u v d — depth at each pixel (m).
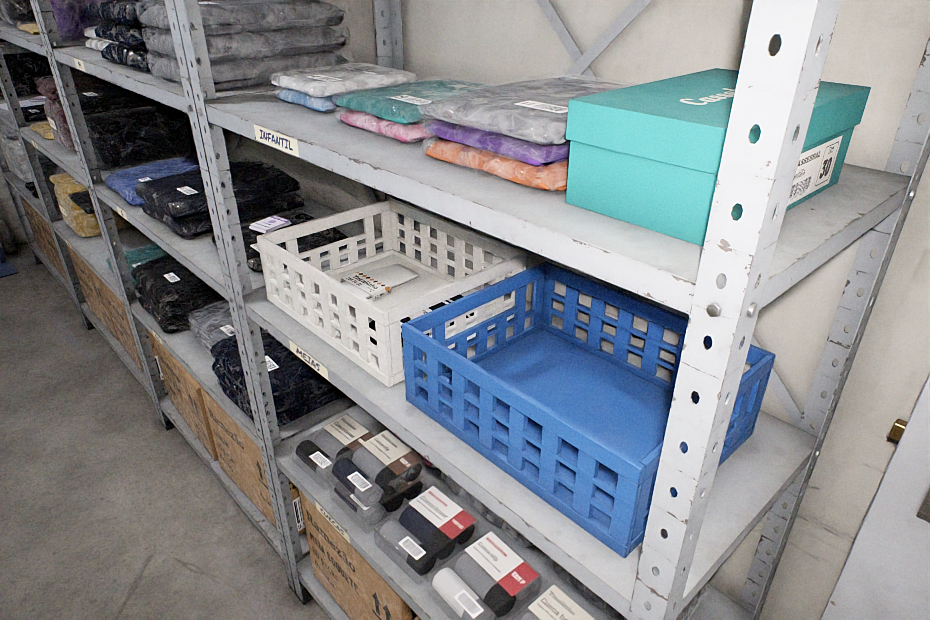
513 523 0.742
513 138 0.646
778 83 0.366
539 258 1.145
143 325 2.035
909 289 0.721
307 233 1.181
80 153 1.736
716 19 0.777
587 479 0.675
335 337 1.033
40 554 1.743
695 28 0.800
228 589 1.646
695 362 0.474
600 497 0.740
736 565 1.048
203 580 1.670
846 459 0.845
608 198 0.559
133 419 2.250
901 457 0.655
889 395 0.777
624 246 0.508
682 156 0.490
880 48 0.665
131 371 2.334
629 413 0.876
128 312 1.994
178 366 1.854
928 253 0.696
